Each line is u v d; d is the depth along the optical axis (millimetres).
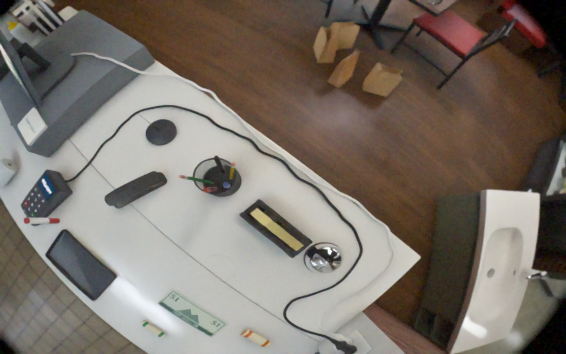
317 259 578
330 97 1646
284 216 637
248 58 1688
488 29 1753
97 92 614
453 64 1712
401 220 1533
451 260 1279
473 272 1047
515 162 1594
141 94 684
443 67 1703
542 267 1307
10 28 587
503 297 1030
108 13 1792
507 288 1037
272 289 610
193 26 1740
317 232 632
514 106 1670
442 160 1590
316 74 1671
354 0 1800
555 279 1196
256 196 644
